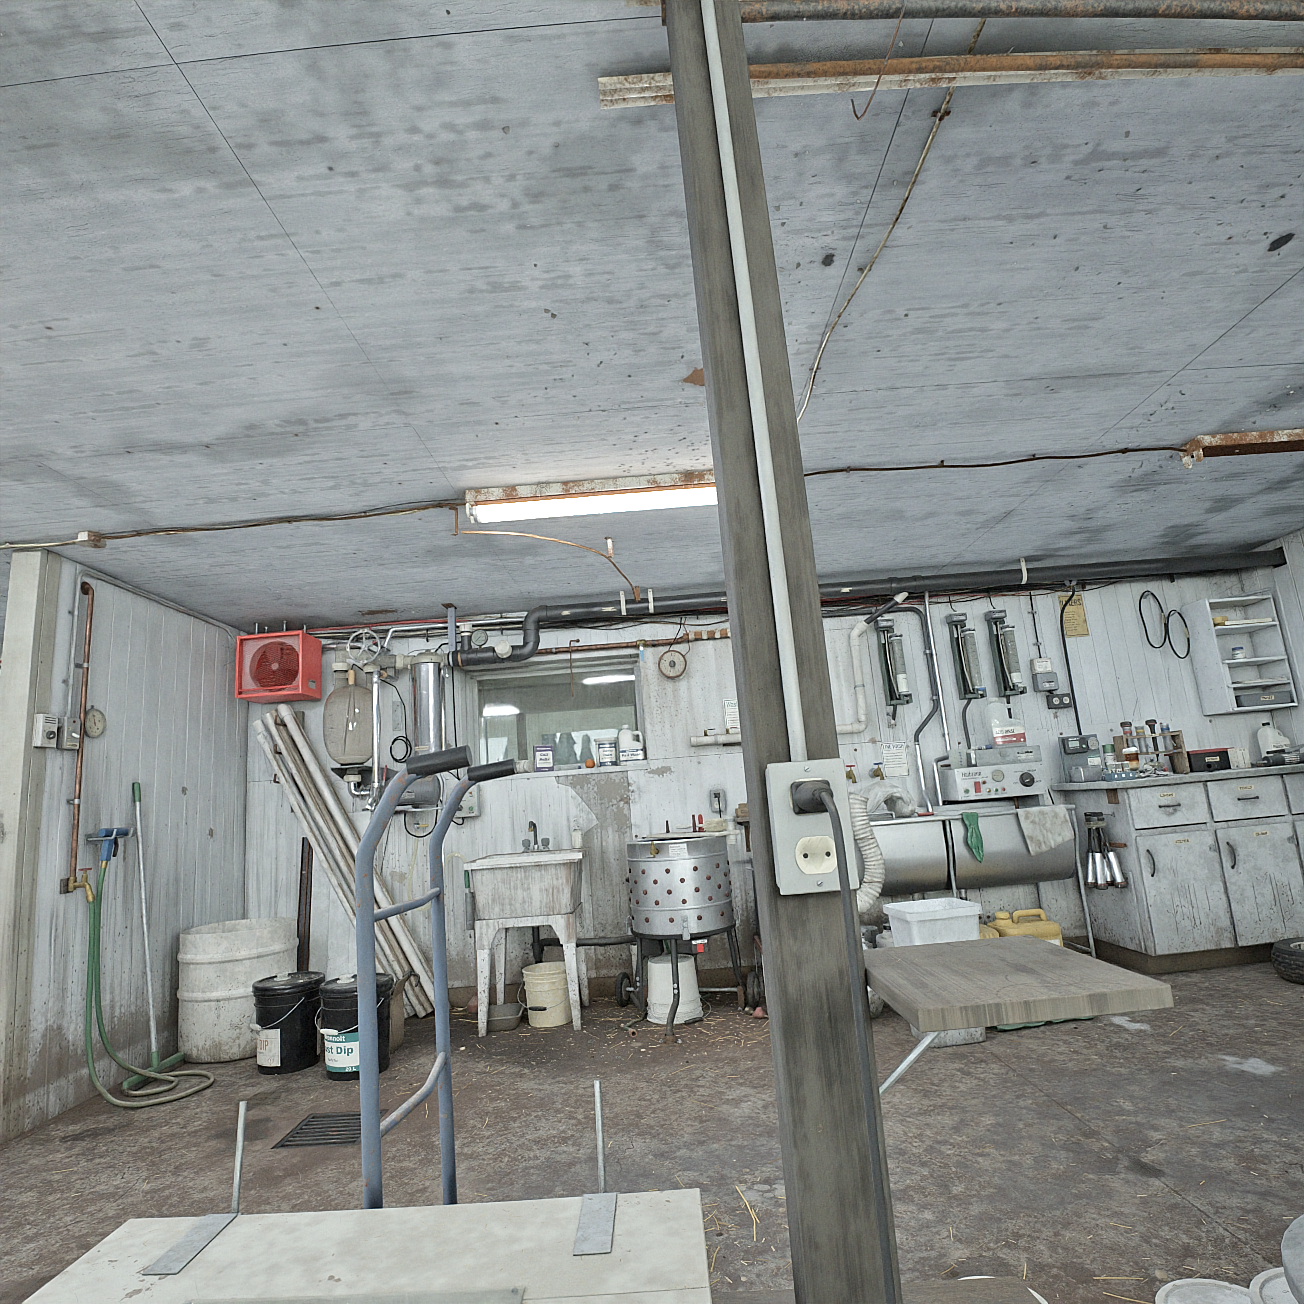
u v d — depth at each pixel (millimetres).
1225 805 3699
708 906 3551
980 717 4427
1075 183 1532
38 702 2916
